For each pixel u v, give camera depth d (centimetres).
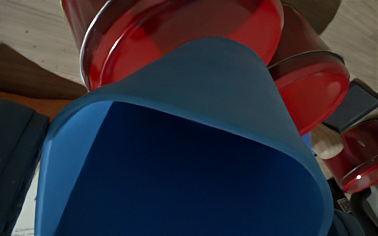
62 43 24.5
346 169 57.0
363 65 43.2
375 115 57.9
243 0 17.8
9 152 6.8
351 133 57.3
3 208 6.1
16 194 6.6
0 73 24.5
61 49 24.9
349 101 49.0
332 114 50.3
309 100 28.9
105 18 16.7
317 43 27.3
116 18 16.2
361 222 68.4
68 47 25.0
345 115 52.3
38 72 25.7
